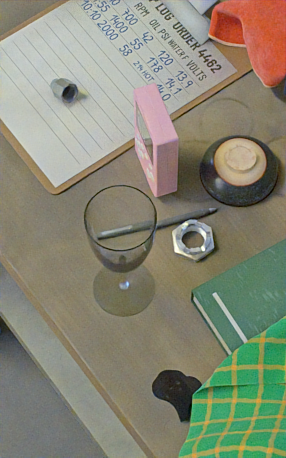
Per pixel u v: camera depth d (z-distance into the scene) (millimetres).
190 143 1593
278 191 1562
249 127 1602
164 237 1537
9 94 1621
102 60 1642
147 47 1650
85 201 1560
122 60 1641
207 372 1463
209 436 1379
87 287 1510
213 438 1369
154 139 1438
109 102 1614
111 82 1627
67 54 1646
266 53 1565
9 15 1679
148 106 1456
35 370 2525
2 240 1538
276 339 1434
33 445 2460
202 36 1649
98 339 1482
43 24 1667
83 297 1505
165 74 1631
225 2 1614
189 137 1597
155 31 1660
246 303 1467
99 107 1612
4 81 1630
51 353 2221
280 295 1470
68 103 1615
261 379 1423
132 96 1618
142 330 1486
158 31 1660
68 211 1554
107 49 1649
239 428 1373
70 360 2215
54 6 1680
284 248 1496
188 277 1514
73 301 1503
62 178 1568
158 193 1538
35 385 2512
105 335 1484
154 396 1451
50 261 1525
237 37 1650
